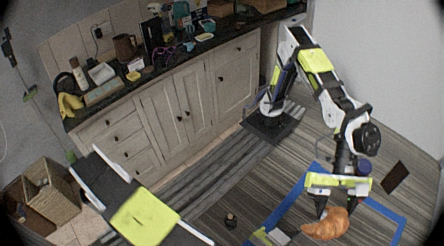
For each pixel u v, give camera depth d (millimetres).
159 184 1653
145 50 1367
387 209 602
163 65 1223
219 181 749
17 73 849
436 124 652
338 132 453
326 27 933
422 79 649
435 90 605
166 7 1280
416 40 596
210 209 710
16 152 1093
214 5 1709
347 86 1014
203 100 1622
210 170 785
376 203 635
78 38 1218
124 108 1155
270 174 801
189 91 1486
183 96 1456
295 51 523
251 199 730
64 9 1036
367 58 847
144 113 1280
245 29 1540
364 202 652
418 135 766
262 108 880
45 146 1323
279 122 907
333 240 571
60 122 1377
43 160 1311
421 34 562
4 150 986
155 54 1337
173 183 749
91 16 1213
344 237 570
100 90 1059
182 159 1782
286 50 577
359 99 991
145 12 1517
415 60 643
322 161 819
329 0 837
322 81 471
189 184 778
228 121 2014
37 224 1054
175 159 1708
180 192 723
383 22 690
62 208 1241
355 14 778
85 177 254
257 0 1729
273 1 1777
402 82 747
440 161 654
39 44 997
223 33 1501
